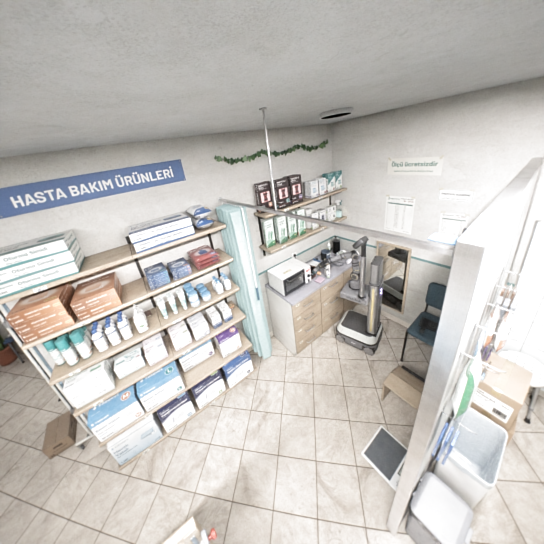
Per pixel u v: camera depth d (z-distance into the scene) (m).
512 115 1.449
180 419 1.942
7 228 1.279
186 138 1.767
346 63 0.648
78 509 1.548
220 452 1.798
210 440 1.892
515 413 1.264
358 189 2.666
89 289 1.432
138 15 0.309
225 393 2.182
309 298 2.390
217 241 2.135
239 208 1.828
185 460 1.776
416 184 2.113
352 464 1.597
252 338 2.333
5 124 0.668
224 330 2.186
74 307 1.301
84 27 0.312
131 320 1.757
